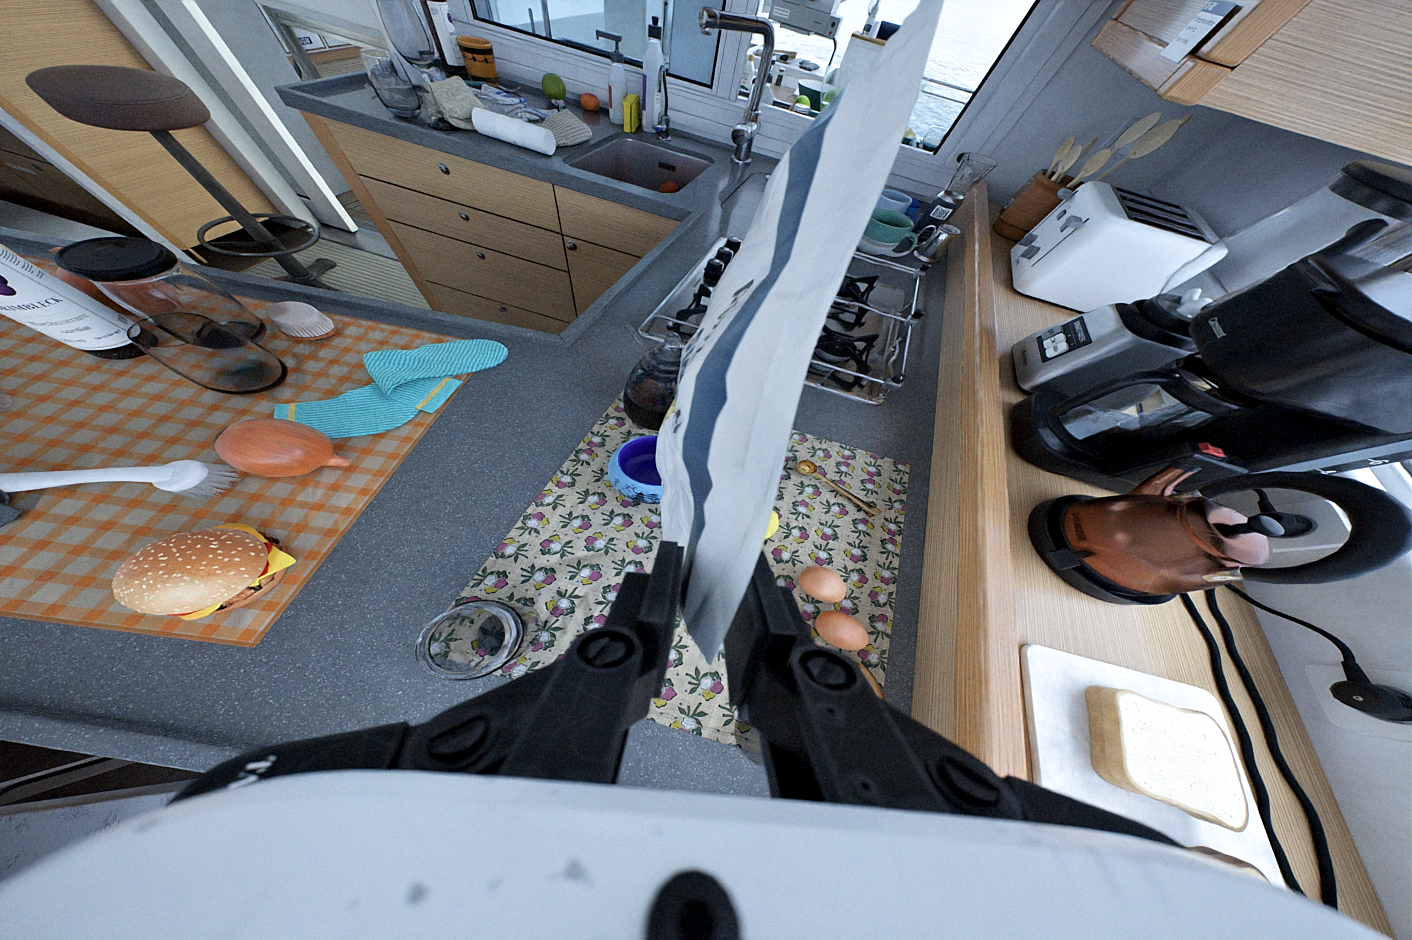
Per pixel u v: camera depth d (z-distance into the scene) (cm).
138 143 140.6
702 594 9.4
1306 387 30.8
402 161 90.7
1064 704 33.8
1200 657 39.4
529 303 125.4
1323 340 28.8
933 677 36.3
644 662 6.3
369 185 99.7
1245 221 67.8
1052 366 54.4
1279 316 31.3
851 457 52.8
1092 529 39.3
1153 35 54.5
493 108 87.9
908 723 5.6
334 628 33.1
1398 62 39.0
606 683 5.2
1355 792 33.3
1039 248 73.6
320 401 44.1
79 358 42.7
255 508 37.2
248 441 33.2
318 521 37.5
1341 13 37.5
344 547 36.7
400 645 33.2
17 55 114.5
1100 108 84.5
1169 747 30.9
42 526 33.7
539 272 111.5
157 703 28.8
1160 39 52.4
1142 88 80.4
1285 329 30.5
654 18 85.8
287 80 175.6
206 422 41.1
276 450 34.2
